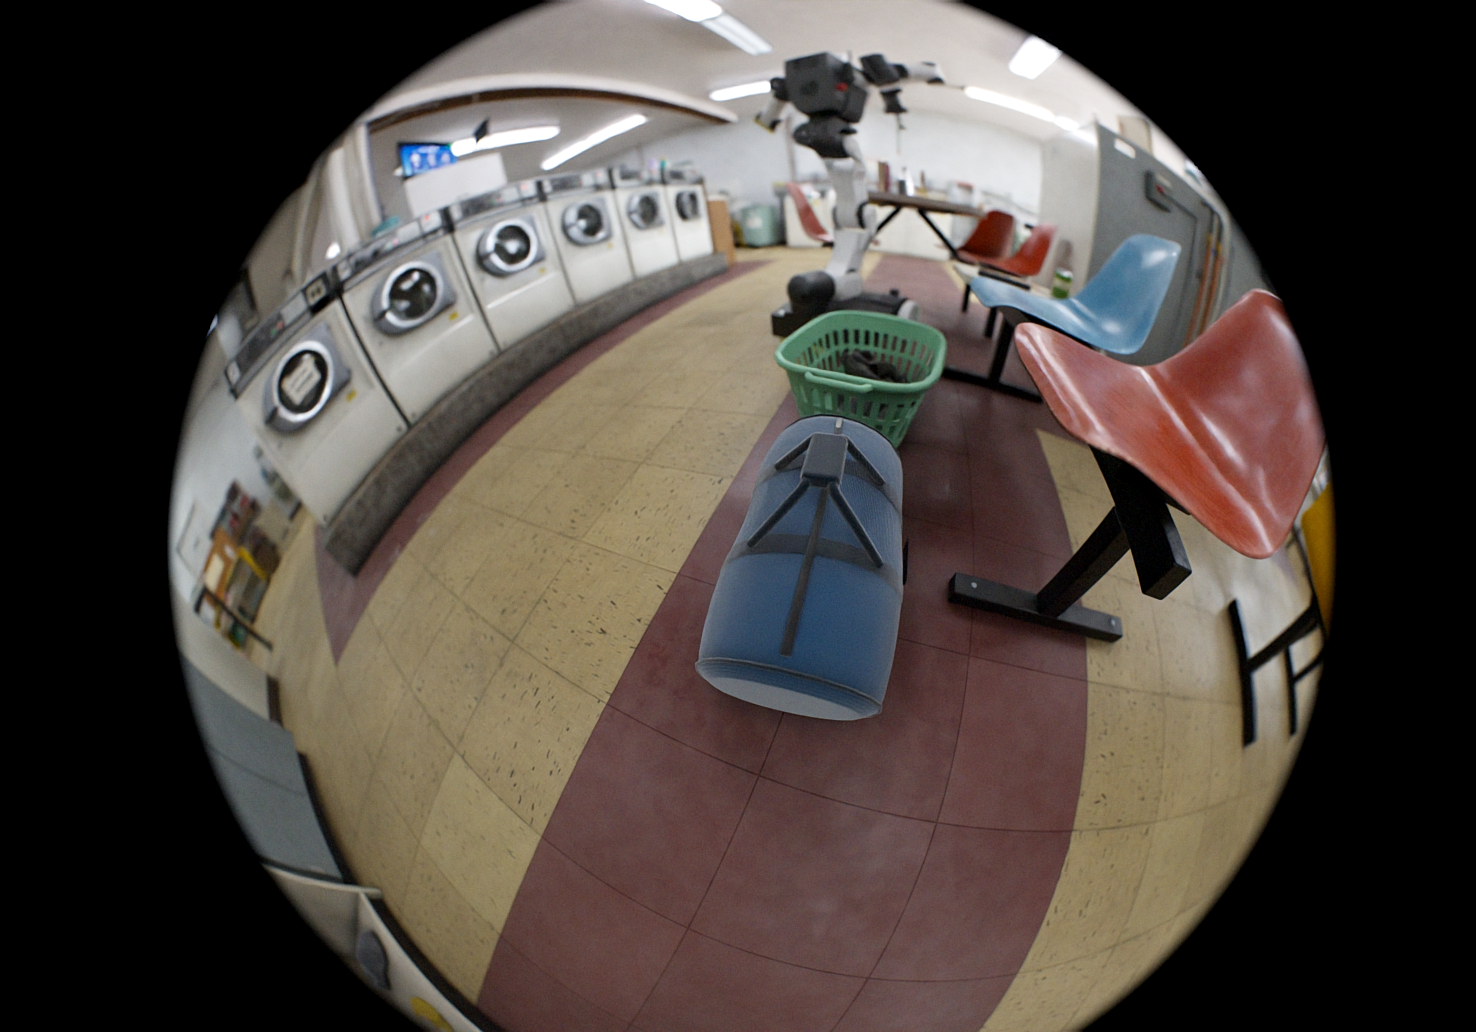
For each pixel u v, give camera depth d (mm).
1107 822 268
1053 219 820
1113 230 460
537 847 392
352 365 682
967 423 958
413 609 742
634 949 282
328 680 577
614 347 1743
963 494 776
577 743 521
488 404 1418
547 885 346
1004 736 443
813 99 497
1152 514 242
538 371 1649
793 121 2807
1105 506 697
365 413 836
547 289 1548
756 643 392
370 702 547
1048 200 780
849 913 315
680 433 1046
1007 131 1502
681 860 394
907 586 647
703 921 325
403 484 1077
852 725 507
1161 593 226
